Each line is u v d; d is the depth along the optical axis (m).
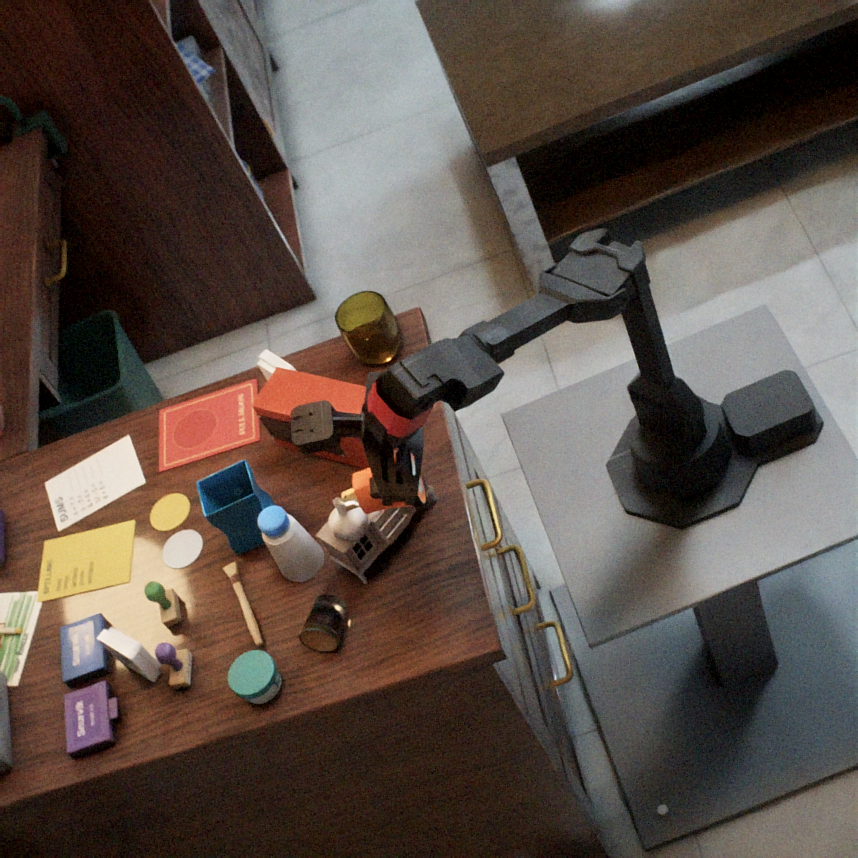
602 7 2.849
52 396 2.375
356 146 3.560
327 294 3.259
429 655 1.687
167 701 1.772
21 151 2.674
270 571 1.845
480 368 1.449
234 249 3.108
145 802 1.813
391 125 3.565
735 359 2.016
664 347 1.739
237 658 1.730
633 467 1.952
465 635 1.687
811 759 2.204
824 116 2.848
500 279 3.103
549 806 2.012
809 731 2.233
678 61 2.668
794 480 1.862
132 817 1.839
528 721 1.818
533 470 2.018
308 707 1.698
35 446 2.176
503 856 2.119
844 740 2.203
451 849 2.069
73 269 3.072
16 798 1.757
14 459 2.144
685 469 1.848
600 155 2.997
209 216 3.027
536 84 2.764
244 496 1.889
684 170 2.886
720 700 2.320
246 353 3.230
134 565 1.930
